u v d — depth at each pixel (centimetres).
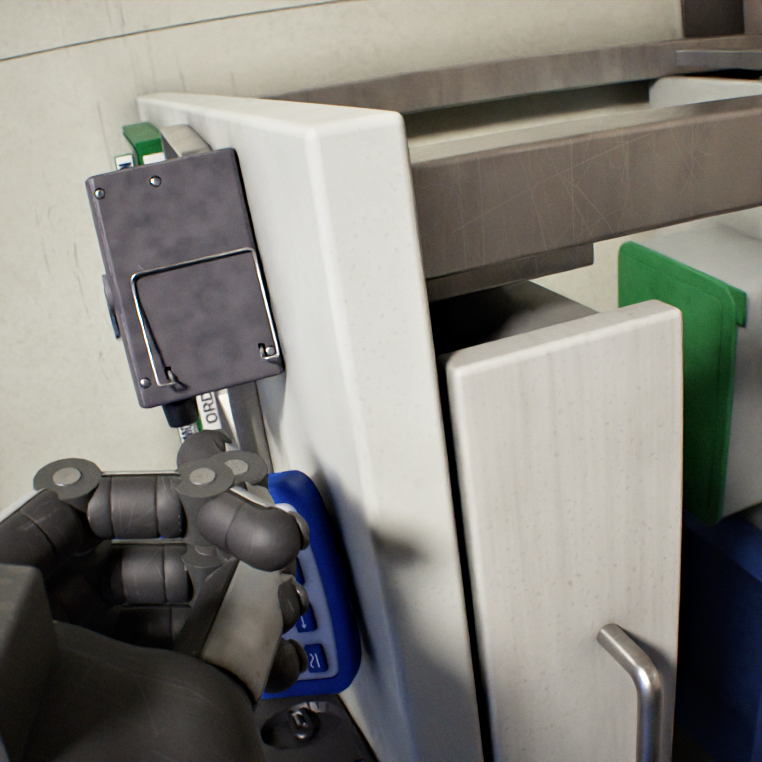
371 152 23.6
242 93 84.2
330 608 32.5
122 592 21.9
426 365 26.3
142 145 57.5
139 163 58.0
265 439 46.3
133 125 69.3
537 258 33.4
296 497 32.0
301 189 24.7
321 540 32.2
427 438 27.2
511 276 33.3
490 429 27.9
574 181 29.5
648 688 30.3
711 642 113.2
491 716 32.5
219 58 82.3
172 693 15.9
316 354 28.5
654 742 31.2
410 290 25.3
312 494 32.6
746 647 105.5
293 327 31.2
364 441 26.4
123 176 31.7
